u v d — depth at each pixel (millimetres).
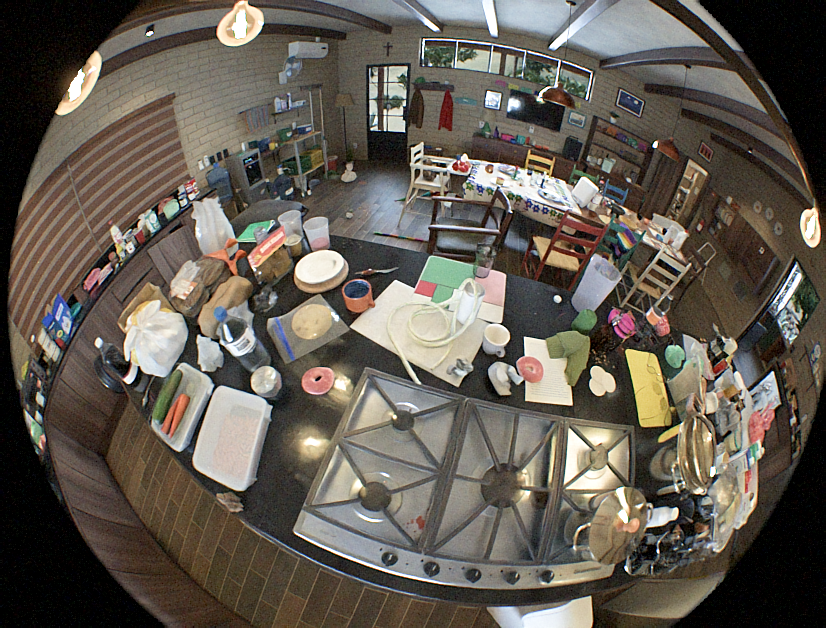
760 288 1183
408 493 496
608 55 1605
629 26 616
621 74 1972
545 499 471
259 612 409
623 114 2500
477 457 563
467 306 760
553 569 323
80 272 715
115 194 938
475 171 2366
